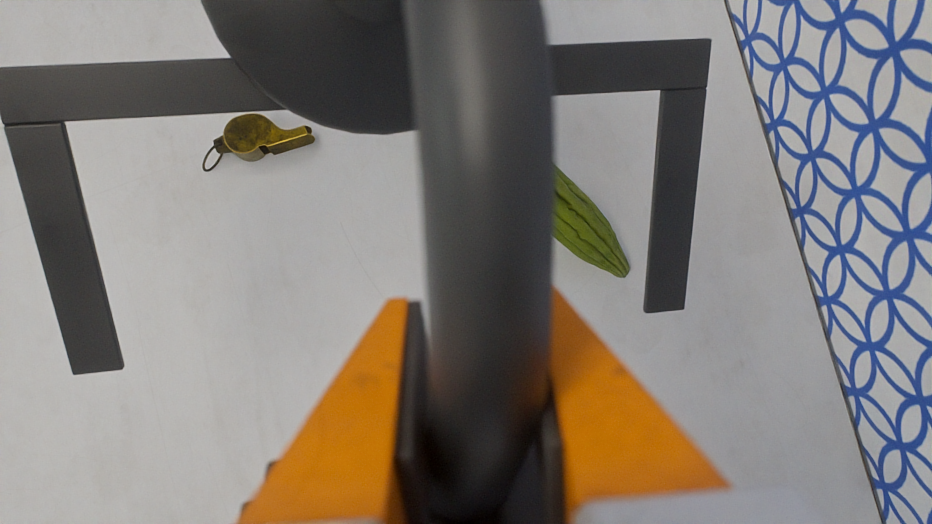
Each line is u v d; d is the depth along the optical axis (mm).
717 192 467
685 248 315
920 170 343
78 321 276
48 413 427
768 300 461
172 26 460
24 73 241
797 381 455
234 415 433
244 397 435
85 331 279
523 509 109
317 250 448
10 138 248
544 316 71
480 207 63
